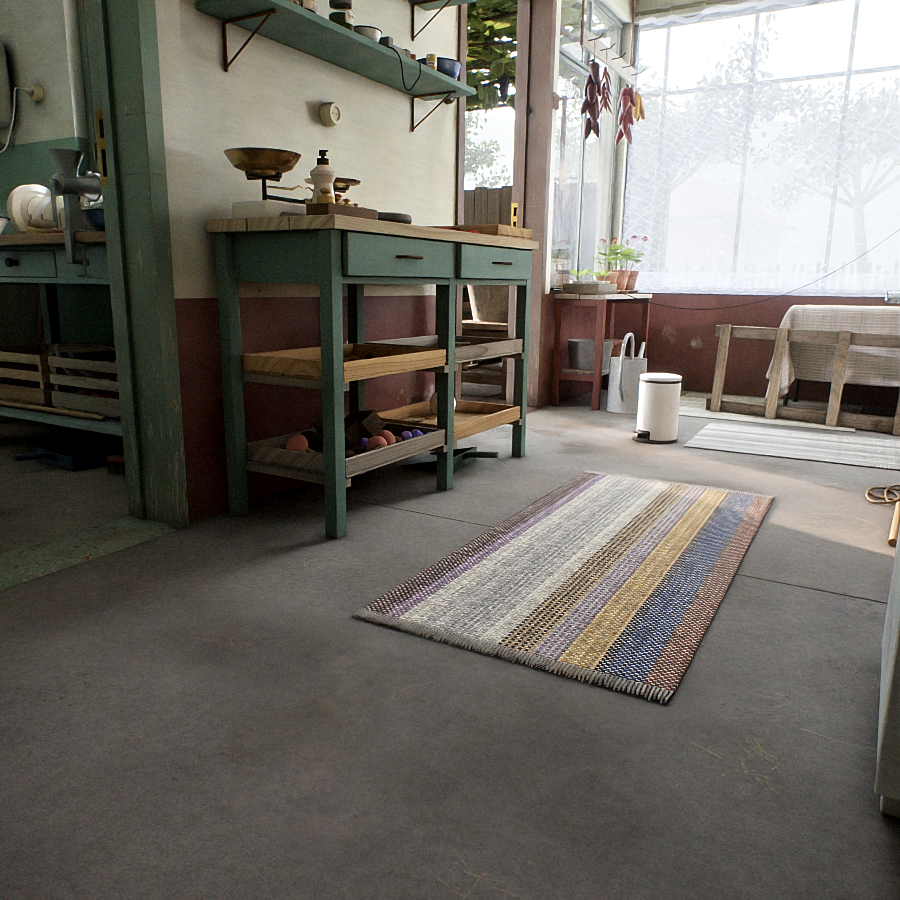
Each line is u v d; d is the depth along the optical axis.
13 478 2.466
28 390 2.808
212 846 0.875
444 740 1.084
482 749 1.065
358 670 1.277
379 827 0.910
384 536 1.951
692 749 1.071
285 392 2.299
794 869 0.853
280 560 1.774
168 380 1.905
